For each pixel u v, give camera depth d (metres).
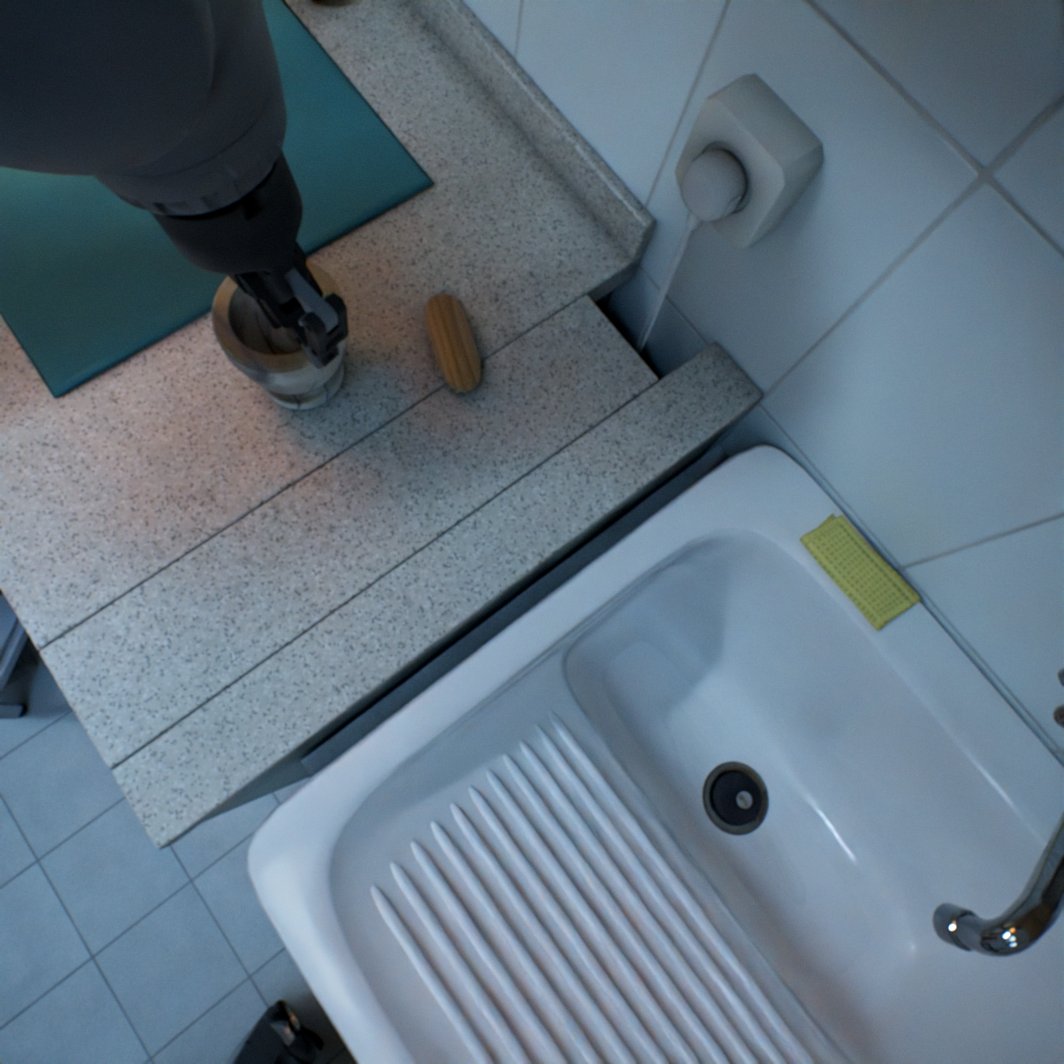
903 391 0.541
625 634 0.920
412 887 0.586
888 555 0.665
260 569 0.587
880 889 0.861
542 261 0.691
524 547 0.613
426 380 0.646
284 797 1.386
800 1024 0.692
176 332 0.636
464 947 0.587
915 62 0.401
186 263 0.650
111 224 0.654
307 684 0.567
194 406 0.620
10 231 0.643
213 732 0.551
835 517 0.664
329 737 0.706
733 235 0.538
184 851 1.345
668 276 0.605
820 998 0.825
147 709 0.551
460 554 0.606
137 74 0.218
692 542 0.661
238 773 0.545
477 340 0.661
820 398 0.619
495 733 0.688
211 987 1.291
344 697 0.566
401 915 0.577
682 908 0.693
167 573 0.580
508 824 0.655
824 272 0.537
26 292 0.629
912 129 0.424
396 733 0.581
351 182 0.689
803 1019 0.700
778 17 0.451
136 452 0.604
